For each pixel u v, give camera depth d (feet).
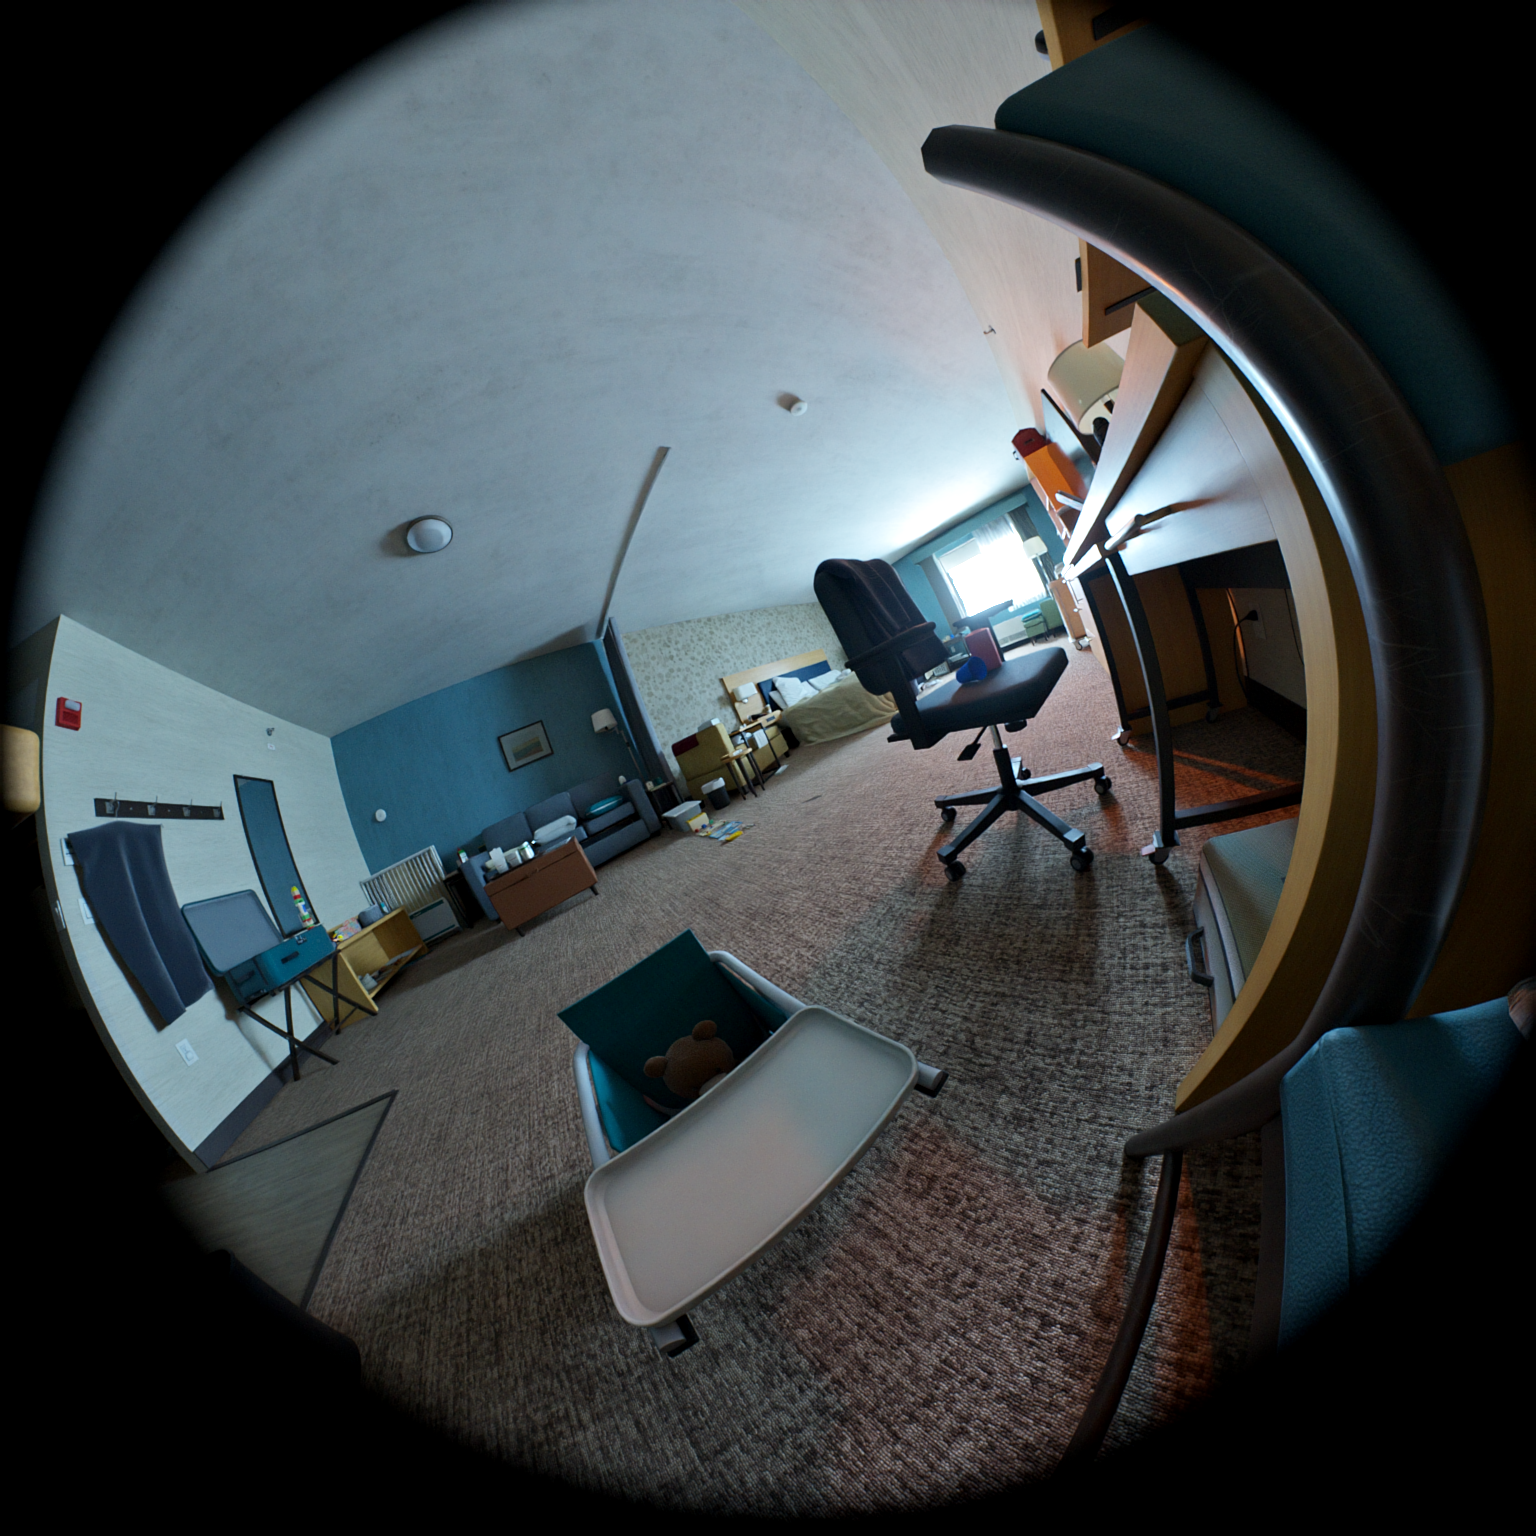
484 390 1.801
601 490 5.335
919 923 2.275
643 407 3.814
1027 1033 0.971
